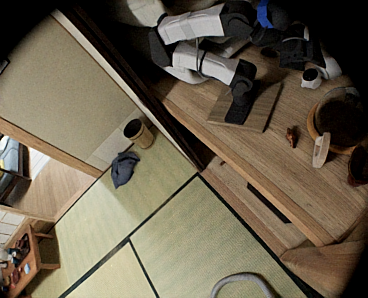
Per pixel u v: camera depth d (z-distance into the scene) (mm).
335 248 298
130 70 676
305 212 446
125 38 936
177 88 845
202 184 1466
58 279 1827
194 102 763
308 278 356
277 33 358
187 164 1601
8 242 1970
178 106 798
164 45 489
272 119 578
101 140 1801
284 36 363
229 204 1307
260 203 1213
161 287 1315
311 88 549
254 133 591
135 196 1740
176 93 835
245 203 1258
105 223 1792
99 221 1839
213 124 678
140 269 1444
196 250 1301
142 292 1365
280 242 1076
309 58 368
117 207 1794
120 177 1801
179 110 784
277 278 1015
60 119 1448
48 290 1843
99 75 1389
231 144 615
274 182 510
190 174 1550
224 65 505
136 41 846
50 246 2078
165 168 1696
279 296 974
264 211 1183
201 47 771
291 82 591
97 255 1696
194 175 1529
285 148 528
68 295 1686
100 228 1799
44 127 1413
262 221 1167
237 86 530
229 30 381
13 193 3172
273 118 578
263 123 573
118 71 655
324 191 441
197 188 1474
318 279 262
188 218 1417
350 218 390
